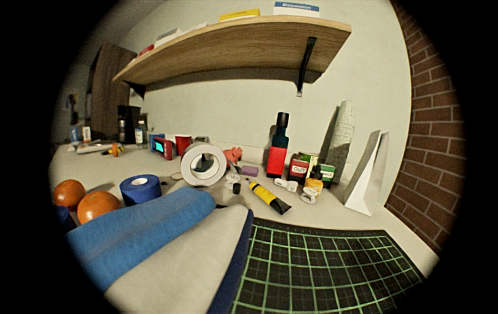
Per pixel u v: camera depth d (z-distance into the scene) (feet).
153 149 1.328
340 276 0.243
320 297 0.185
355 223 0.532
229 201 0.682
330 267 0.288
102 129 1.644
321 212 0.655
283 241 0.423
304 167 1.027
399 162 1.178
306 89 1.351
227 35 0.809
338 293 0.184
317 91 1.324
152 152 1.402
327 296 0.184
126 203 0.385
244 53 1.109
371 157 0.598
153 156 1.254
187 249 0.235
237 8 1.209
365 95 1.163
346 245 0.379
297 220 0.575
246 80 1.497
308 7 0.675
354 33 0.947
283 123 1.118
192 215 0.348
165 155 1.188
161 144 1.211
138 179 0.501
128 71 1.140
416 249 0.205
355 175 0.796
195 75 1.648
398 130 1.104
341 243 0.395
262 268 0.299
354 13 0.807
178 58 1.140
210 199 0.443
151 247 0.197
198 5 1.283
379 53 0.919
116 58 1.351
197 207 0.379
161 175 0.829
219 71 1.549
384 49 0.863
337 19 0.944
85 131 1.037
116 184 0.515
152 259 0.186
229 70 1.514
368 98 1.160
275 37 0.802
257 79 1.462
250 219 0.476
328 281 0.235
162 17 1.486
